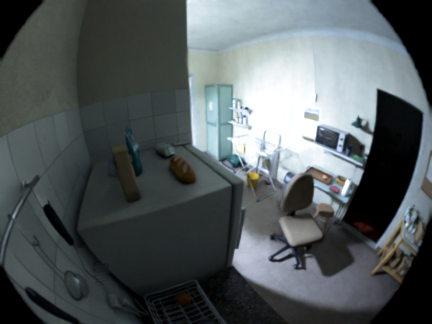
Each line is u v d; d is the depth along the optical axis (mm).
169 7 628
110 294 333
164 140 1000
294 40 1695
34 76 169
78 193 496
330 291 881
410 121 1173
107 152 839
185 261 595
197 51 3270
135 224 411
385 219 1359
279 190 2818
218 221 583
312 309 777
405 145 1604
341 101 1455
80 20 369
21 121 150
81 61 544
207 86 3596
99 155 817
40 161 247
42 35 115
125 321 298
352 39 832
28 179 177
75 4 203
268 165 3120
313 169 1968
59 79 353
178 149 866
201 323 433
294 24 1378
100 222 364
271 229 1994
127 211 418
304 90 1951
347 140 1499
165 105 916
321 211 1588
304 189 1479
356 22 498
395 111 1768
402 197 1500
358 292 611
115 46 614
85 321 119
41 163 252
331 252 1381
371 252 1013
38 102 226
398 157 1866
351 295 648
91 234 346
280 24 1516
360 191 2347
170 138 1016
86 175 658
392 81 556
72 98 534
